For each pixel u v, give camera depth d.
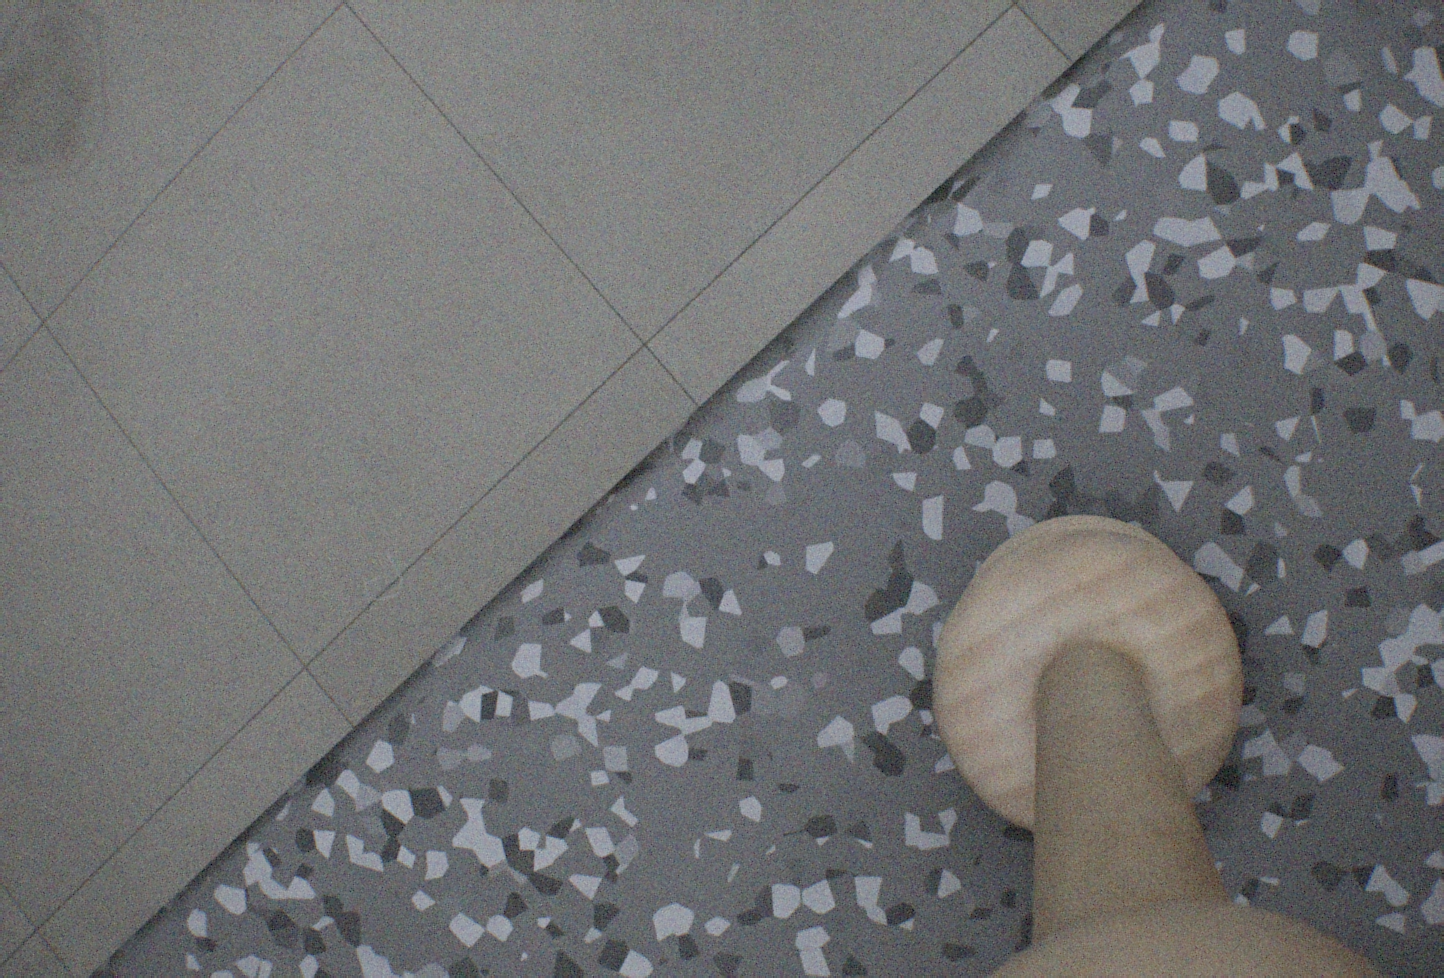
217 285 1.123
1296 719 0.132
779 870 0.141
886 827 0.139
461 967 0.146
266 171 1.115
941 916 0.138
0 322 1.159
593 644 0.143
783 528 0.140
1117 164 0.134
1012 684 0.111
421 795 0.147
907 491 0.138
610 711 0.143
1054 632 0.110
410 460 1.098
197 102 1.125
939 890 0.138
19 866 1.166
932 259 0.137
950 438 0.137
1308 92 0.131
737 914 0.141
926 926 0.138
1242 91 0.132
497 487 1.086
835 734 0.139
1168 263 0.133
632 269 1.066
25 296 1.155
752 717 0.141
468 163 1.086
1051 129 0.135
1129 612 0.109
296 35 1.109
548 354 1.078
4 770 1.166
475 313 1.087
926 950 0.138
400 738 0.147
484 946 0.146
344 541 1.108
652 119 1.062
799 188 1.045
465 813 0.146
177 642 1.134
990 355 0.136
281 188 1.113
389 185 1.097
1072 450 0.135
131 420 1.138
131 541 1.140
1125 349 0.134
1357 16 0.130
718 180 1.055
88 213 1.143
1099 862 0.051
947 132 1.026
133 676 1.142
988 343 0.136
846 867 0.139
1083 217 0.135
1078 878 0.051
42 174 1.151
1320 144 0.131
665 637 0.142
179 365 1.130
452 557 1.093
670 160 1.060
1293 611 0.132
